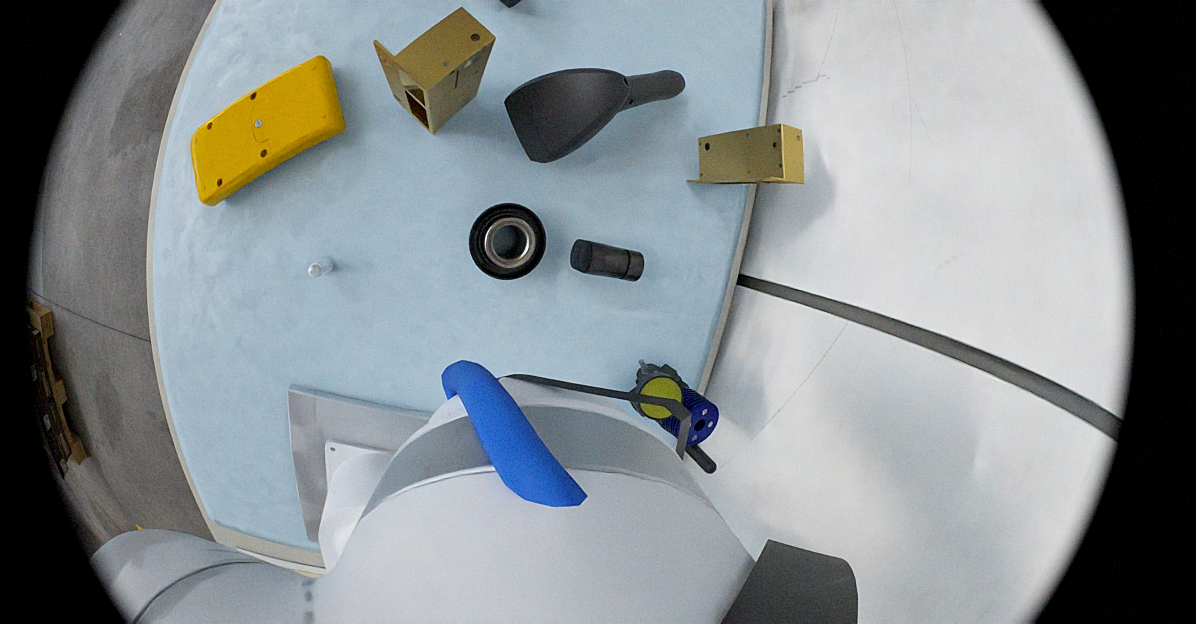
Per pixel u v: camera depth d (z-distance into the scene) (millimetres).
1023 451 87
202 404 205
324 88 180
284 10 153
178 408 190
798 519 272
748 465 350
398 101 221
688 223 343
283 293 227
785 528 282
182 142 146
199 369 200
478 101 248
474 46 147
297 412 240
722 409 405
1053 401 72
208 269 191
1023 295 109
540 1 237
